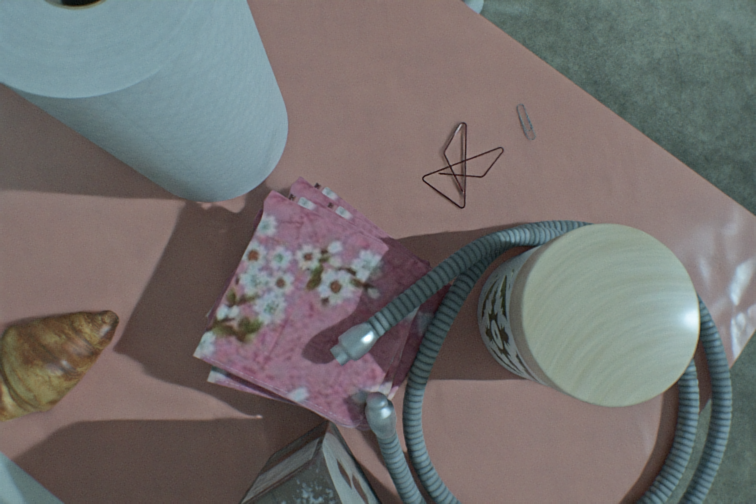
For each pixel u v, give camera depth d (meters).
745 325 0.484
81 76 0.255
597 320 0.340
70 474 0.453
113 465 0.455
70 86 0.255
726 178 1.407
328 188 0.462
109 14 0.259
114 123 0.289
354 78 0.500
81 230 0.477
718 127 1.422
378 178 0.490
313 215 0.420
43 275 0.471
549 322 0.339
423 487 0.460
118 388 0.462
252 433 0.461
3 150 0.483
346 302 0.412
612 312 0.341
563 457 0.466
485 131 0.497
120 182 0.482
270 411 0.464
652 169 0.498
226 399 0.464
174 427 0.460
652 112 1.421
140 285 0.473
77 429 0.458
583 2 1.451
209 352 0.408
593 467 0.466
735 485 1.319
